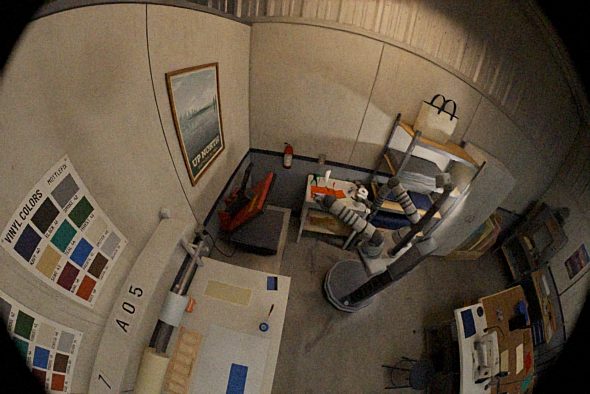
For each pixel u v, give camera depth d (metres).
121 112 0.389
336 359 1.331
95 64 0.215
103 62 0.239
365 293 1.355
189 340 0.733
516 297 0.860
